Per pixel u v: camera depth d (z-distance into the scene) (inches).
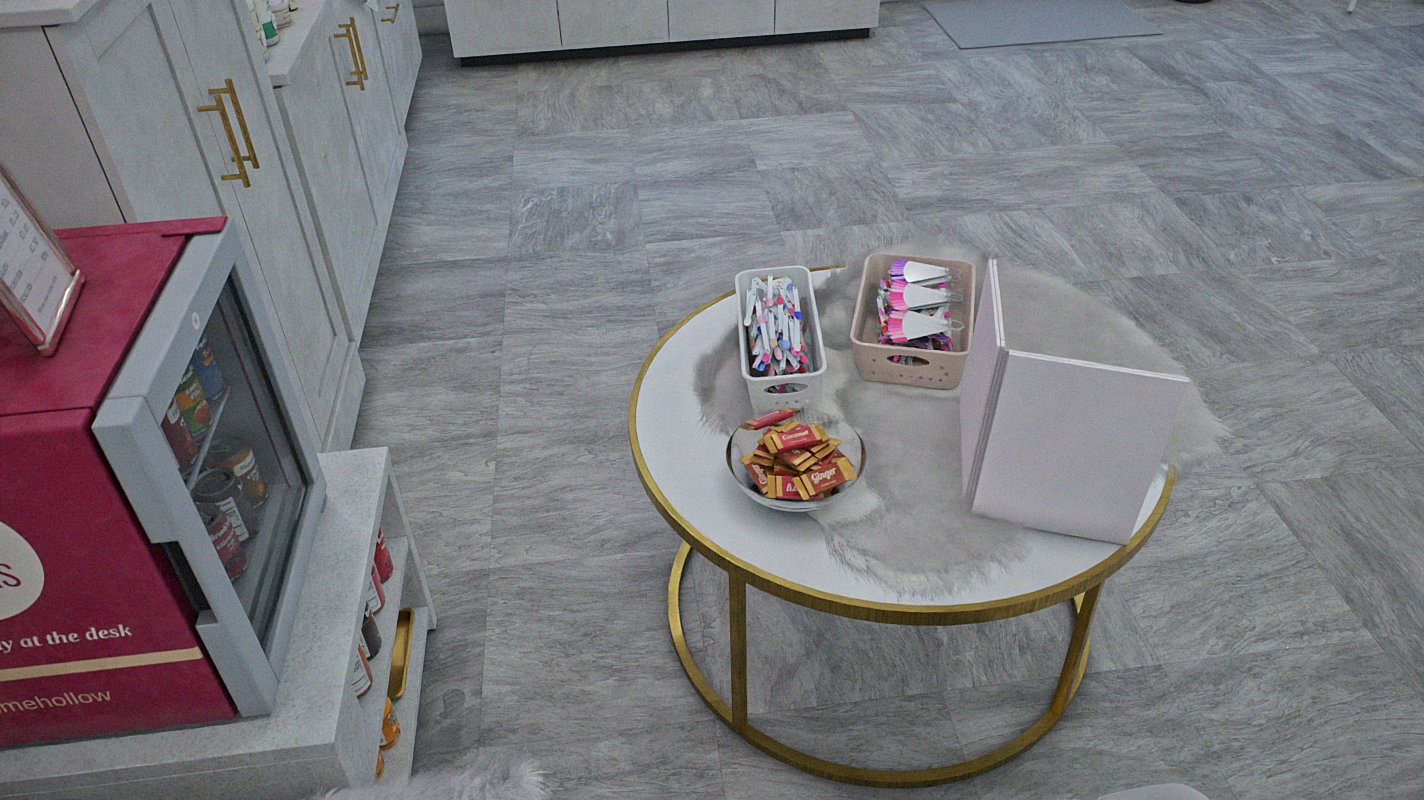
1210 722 71.52
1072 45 170.44
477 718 73.48
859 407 67.11
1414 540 83.98
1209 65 162.19
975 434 57.35
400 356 107.90
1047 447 55.45
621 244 124.47
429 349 108.72
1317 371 101.48
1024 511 58.50
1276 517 86.41
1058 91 156.05
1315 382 100.16
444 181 138.77
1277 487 89.16
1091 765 69.25
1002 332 54.06
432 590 82.88
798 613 79.99
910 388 69.36
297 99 90.88
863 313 73.82
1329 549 83.50
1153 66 162.53
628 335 109.65
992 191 132.13
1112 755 69.78
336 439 92.32
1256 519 86.30
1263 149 139.10
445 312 114.09
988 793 67.90
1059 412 53.92
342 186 104.57
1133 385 51.84
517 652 77.88
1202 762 69.19
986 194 131.56
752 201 131.92
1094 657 76.01
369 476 67.41
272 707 52.64
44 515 42.96
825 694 74.20
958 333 73.82
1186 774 68.54
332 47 105.21
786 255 121.39
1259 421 95.94
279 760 52.45
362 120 114.75
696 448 65.66
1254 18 177.72
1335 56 163.54
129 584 45.92
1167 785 49.82
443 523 88.70
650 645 78.02
